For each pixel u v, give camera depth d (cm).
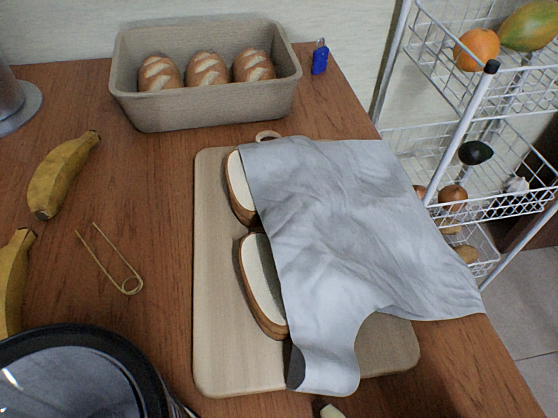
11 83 55.1
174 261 41.3
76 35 67.3
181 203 46.7
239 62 59.3
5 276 36.3
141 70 57.1
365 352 33.9
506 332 115.7
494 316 119.0
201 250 40.6
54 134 54.7
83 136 51.1
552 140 118.7
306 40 76.8
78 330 18.5
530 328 116.7
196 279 38.4
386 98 92.4
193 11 68.2
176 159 51.8
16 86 56.4
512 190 91.5
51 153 47.7
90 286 39.2
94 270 40.4
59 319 36.8
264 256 37.2
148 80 54.7
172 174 49.9
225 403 32.3
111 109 58.9
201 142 54.2
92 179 49.0
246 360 33.3
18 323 35.4
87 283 39.4
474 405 32.6
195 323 35.4
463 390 33.3
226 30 63.0
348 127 57.2
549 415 101.0
